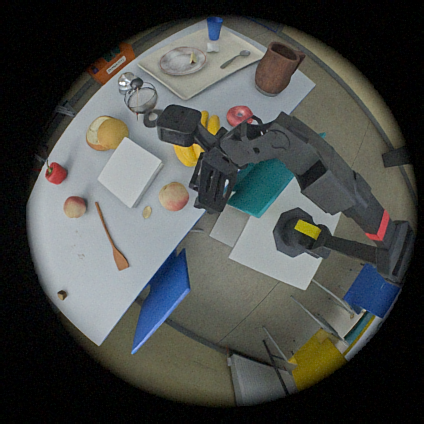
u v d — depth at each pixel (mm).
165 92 427
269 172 503
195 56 413
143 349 704
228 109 448
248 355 1232
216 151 178
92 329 401
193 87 434
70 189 396
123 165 391
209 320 1189
